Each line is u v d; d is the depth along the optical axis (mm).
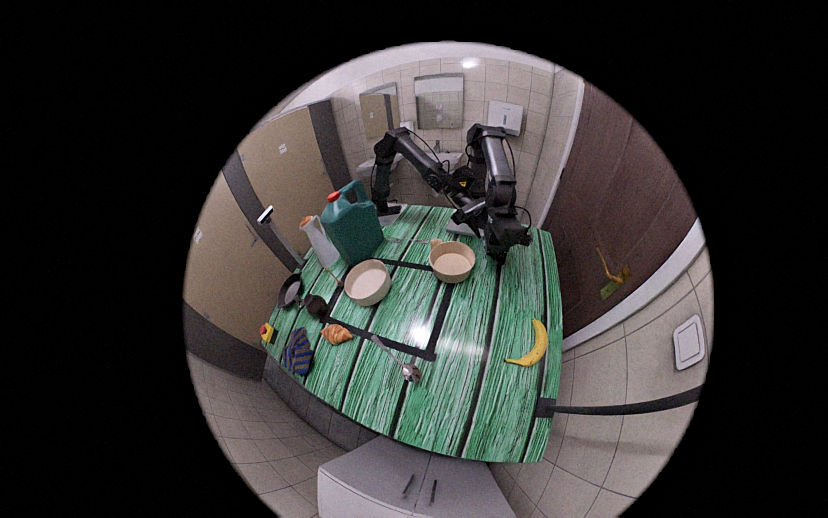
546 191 948
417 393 413
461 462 725
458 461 735
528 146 968
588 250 489
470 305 524
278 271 1095
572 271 626
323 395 391
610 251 360
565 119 370
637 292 227
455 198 477
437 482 462
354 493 244
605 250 386
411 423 376
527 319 502
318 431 907
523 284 559
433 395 411
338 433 931
